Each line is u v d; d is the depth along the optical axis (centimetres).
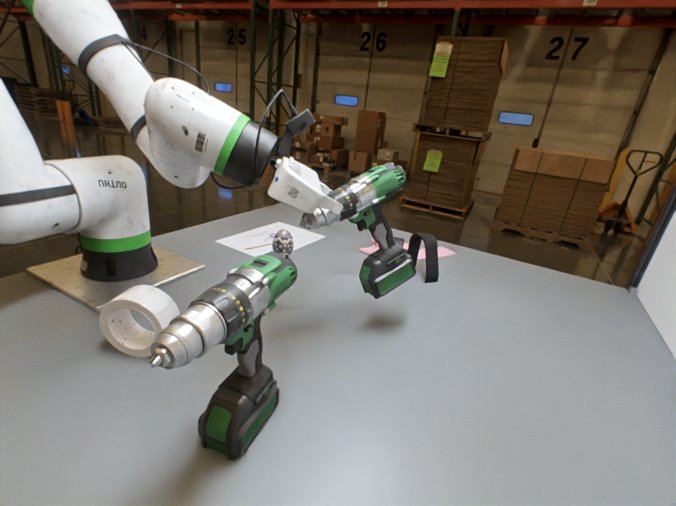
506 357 68.6
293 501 39.4
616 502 43.5
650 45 582.4
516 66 671.0
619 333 82.1
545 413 56.0
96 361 55.7
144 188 77.2
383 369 61.5
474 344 71.5
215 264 92.3
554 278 109.2
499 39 445.1
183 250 98.2
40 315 64.8
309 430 48.2
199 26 957.8
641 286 102.6
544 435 51.9
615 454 50.2
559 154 433.4
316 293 83.9
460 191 520.0
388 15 704.1
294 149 783.2
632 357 73.5
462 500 41.6
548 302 93.2
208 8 762.3
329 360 62.1
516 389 60.5
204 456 43.1
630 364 71.1
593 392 61.9
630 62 599.2
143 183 76.8
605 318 88.3
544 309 89.2
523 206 469.9
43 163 61.4
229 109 53.9
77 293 70.7
